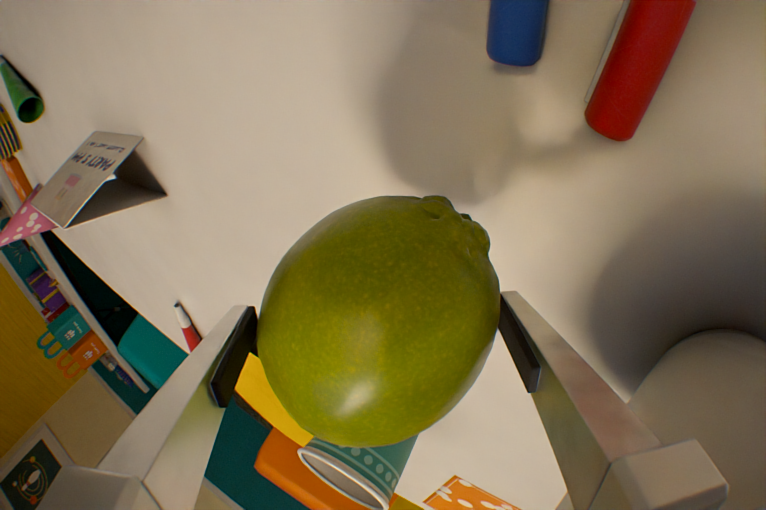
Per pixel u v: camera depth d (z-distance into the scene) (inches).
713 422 3.41
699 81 3.63
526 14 3.82
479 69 5.08
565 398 2.60
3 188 46.49
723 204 4.25
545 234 6.12
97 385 96.48
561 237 5.99
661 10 3.02
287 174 8.52
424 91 5.72
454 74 5.31
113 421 89.96
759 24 2.84
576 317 6.75
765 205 3.89
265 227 10.28
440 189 6.69
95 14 8.65
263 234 10.55
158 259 16.98
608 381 7.23
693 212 4.56
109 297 99.26
